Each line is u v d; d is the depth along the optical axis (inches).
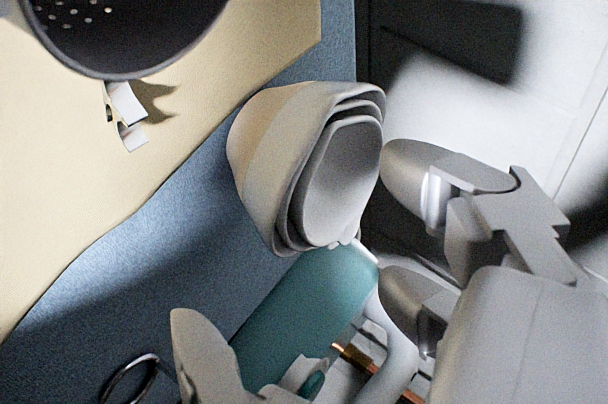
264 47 13.20
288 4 13.11
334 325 21.57
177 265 14.94
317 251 22.22
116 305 13.66
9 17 4.60
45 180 10.05
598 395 4.76
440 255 33.60
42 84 9.07
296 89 12.83
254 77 13.46
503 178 7.59
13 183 9.55
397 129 27.31
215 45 11.85
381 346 53.60
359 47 24.79
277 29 13.26
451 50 21.69
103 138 10.64
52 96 9.33
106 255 12.45
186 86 11.77
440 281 36.07
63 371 13.29
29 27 4.25
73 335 12.92
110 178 11.29
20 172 9.55
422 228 32.65
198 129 12.76
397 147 8.75
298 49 14.36
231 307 18.84
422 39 22.23
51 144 9.77
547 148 22.03
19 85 8.75
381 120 14.21
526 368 4.94
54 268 11.29
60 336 12.57
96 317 13.27
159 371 17.05
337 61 16.32
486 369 5.00
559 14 17.66
